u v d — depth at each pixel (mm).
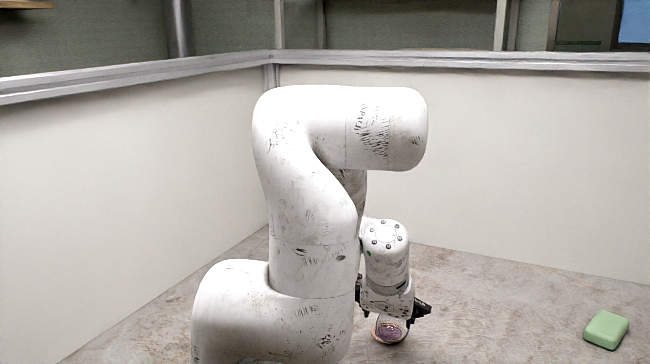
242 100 1477
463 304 1195
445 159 1407
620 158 1210
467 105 1336
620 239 1262
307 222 430
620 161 1212
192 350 473
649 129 1165
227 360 486
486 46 1819
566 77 1211
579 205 1283
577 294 1229
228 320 456
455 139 1378
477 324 1117
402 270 815
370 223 804
